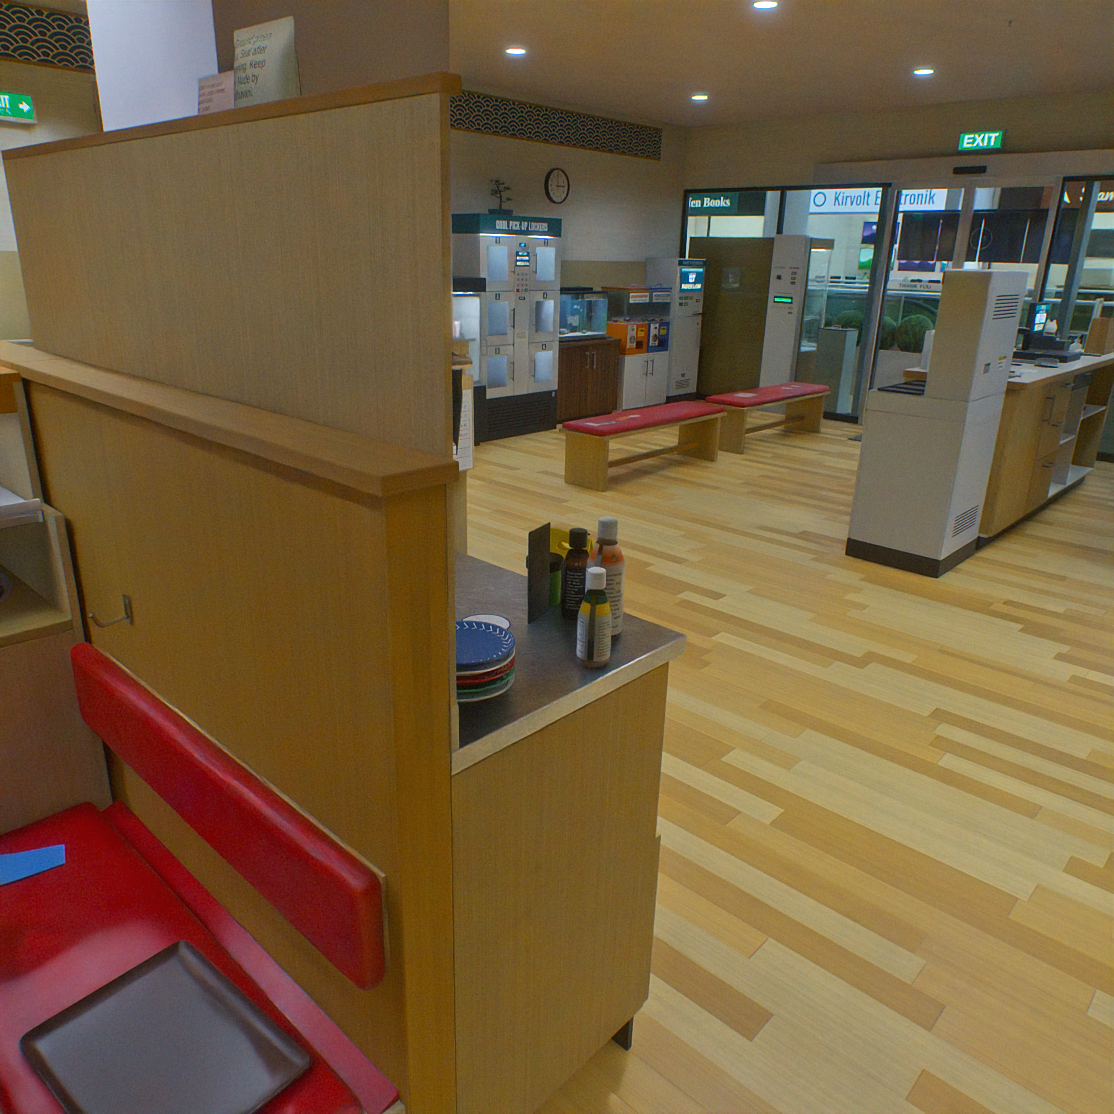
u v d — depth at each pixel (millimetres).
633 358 8615
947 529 4324
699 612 3907
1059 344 5754
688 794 2584
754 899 2168
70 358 1761
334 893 1114
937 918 2121
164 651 1490
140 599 1513
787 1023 1819
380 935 1122
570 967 1493
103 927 1467
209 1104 1166
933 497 4316
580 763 1363
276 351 1207
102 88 2538
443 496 988
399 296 995
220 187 1211
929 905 2163
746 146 8618
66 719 1760
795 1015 1839
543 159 7673
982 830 2455
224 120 1165
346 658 1066
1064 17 4691
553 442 7326
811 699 3160
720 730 2938
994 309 4034
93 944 1431
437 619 1029
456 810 1170
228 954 1428
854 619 3874
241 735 1343
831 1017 1836
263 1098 1176
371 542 969
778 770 2717
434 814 1109
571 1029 1549
